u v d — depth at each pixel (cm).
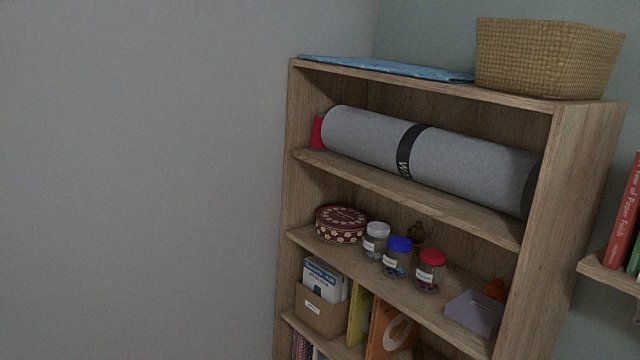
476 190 95.6
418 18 130.4
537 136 104.6
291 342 159.1
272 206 138.8
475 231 88.2
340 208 145.8
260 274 144.0
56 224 100.2
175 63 106.7
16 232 95.3
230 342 144.6
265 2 116.7
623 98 92.5
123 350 120.6
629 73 90.9
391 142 111.1
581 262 85.3
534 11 104.4
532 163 88.1
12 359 102.3
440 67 127.1
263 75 122.9
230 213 129.7
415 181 113.0
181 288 126.7
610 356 101.3
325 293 137.2
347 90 140.2
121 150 104.7
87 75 95.3
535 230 77.4
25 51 86.7
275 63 124.2
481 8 114.7
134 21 98.0
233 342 145.4
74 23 90.7
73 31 91.0
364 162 125.1
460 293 113.3
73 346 111.1
